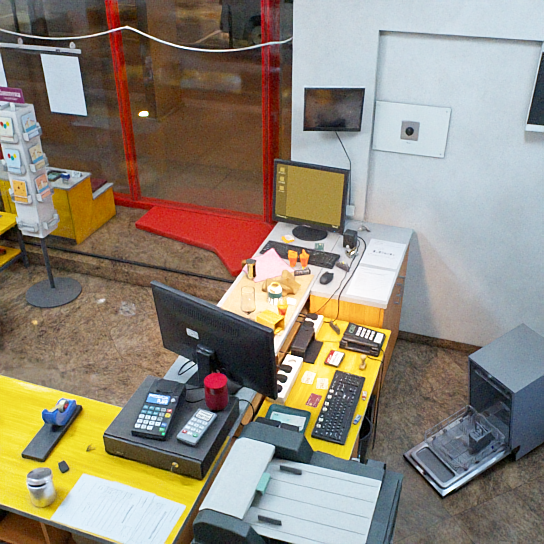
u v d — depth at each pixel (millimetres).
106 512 2263
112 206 5841
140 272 5070
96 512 2264
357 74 3634
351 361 3173
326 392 2989
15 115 4174
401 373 4226
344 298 3388
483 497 3397
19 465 2446
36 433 2583
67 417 2598
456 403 3989
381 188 4003
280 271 3583
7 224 5034
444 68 3518
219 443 2478
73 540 2481
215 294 4909
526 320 4129
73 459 2469
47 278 5230
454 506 3351
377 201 4057
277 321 3070
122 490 2343
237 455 2245
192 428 2420
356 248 3712
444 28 3360
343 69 3646
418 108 3661
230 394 2746
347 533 2023
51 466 2441
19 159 4331
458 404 3981
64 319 4756
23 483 2374
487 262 4015
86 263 5206
